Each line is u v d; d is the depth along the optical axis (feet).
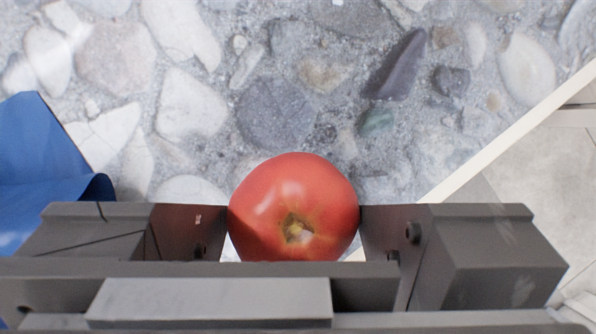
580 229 3.762
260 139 0.635
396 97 0.651
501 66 0.665
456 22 0.643
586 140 3.608
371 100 0.647
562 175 3.637
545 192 3.644
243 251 0.491
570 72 0.683
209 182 0.637
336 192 0.486
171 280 0.197
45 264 0.204
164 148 0.619
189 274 0.201
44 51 0.574
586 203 3.721
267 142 0.638
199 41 0.599
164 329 0.182
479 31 0.650
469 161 0.690
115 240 0.238
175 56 0.598
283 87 0.626
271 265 0.209
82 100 0.592
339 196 0.486
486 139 0.684
